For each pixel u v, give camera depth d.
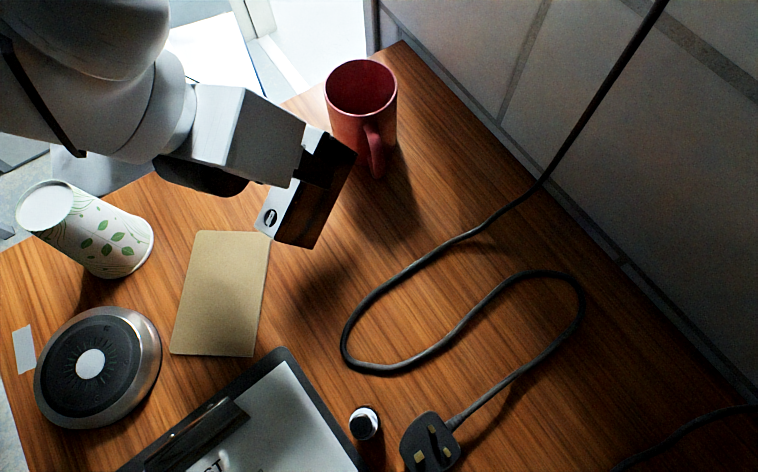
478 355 0.420
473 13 0.449
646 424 0.394
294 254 0.464
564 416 0.397
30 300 0.448
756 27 0.245
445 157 0.511
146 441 0.393
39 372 0.399
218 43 0.712
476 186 0.495
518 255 0.460
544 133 0.457
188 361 0.421
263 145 0.266
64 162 0.622
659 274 0.425
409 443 0.363
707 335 0.415
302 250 0.466
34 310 0.443
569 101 0.401
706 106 0.294
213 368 0.418
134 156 0.247
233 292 0.444
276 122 0.271
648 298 0.441
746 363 0.392
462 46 0.499
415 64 0.569
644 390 0.405
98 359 0.401
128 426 0.399
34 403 0.408
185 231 0.477
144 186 0.500
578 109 0.397
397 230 0.474
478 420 0.397
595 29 0.335
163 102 0.234
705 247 0.359
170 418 0.401
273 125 0.269
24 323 0.438
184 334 0.427
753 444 0.387
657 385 0.407
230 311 0.436
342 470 0.378
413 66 0.568
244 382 0.410
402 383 0.410
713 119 0.295
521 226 0.474
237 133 0.248
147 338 0.412
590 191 0.445
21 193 1.526
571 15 0.347
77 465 0.387
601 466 0.381
